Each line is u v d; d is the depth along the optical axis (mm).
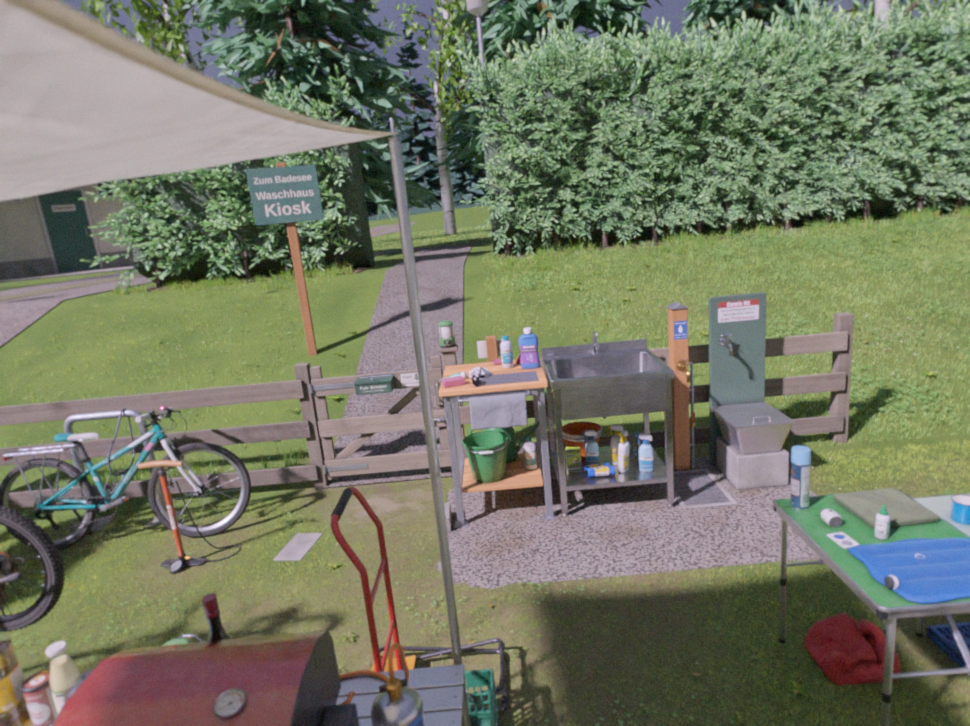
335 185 8437
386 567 2058
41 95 504
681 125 8127
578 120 8337
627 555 3280
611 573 3134
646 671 2470
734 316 4029
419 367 1430
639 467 3865
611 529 3553
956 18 8143
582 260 7731
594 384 3520
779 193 8616
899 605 1794
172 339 6749
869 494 2376
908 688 2284
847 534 2172
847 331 4234
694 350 4224
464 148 12115
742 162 8449
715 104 8036
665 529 3502
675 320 3968
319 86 10472
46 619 3203
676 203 8397
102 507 3833
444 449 4402
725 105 8283
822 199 8444
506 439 3854
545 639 2703
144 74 534
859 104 8161
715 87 8222
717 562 3148
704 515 3616
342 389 4259
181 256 8616
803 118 8345
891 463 4065
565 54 8020
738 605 2812
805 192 8571
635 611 2833
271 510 4202
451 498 4127
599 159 8307
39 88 492
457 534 3654
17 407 4236
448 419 3587
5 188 835
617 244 8949
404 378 4246
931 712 2176
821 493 3754
